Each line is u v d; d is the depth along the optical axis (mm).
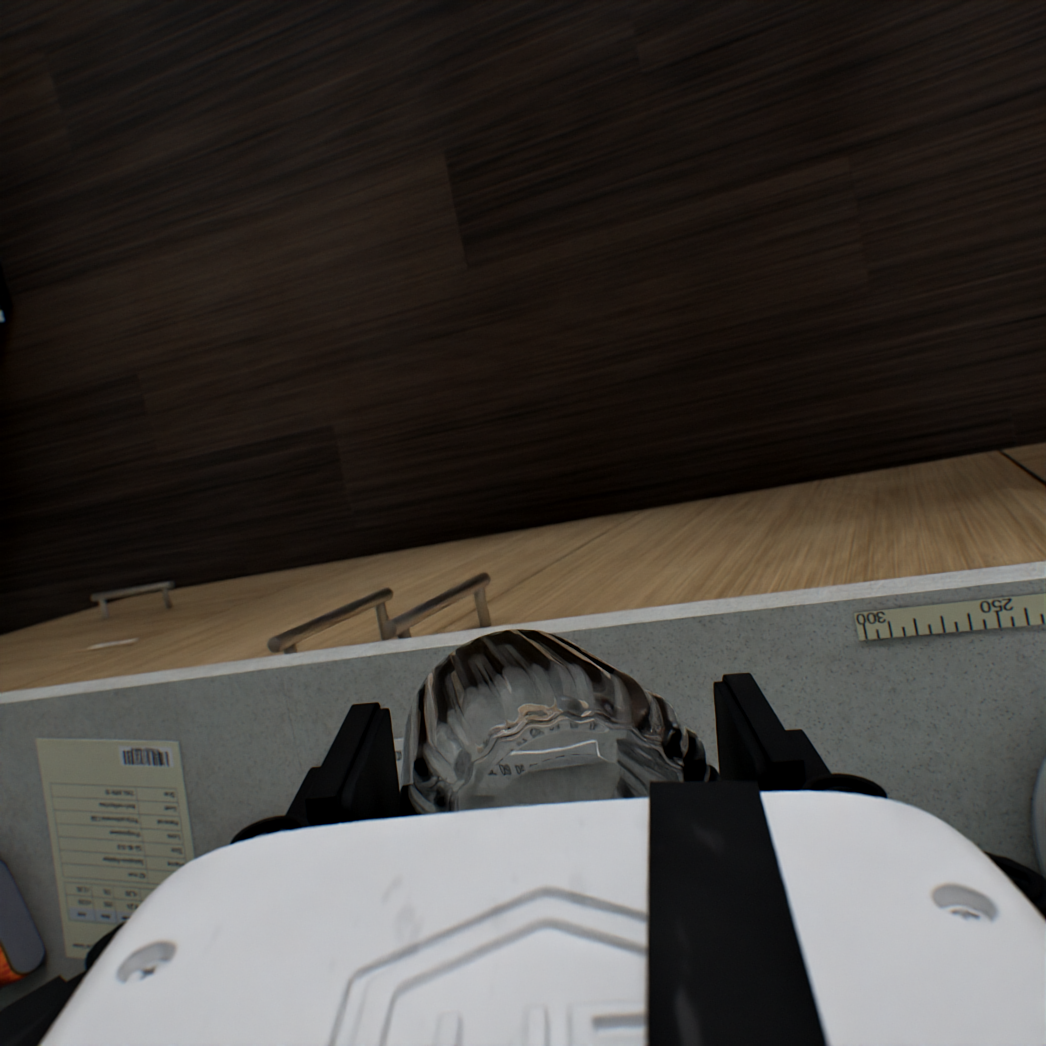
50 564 1813
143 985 94
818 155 1218
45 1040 91
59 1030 91
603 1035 80
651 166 1295
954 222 1173
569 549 993
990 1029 79
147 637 1002
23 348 1757
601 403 1368
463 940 92
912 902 94
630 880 99
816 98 1209
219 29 1509
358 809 155
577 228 1345
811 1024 72
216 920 101
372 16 1413
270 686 511
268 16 1475
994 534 618
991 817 386
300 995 88
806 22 1202
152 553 1720
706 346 1302
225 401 1613
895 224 1197
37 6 1627
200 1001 90
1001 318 1170
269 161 1512
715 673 419
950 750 388
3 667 1008
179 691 535
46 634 1265
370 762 167
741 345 1285
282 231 1522
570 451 1397
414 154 1420
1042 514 654
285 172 1504
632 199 1310
